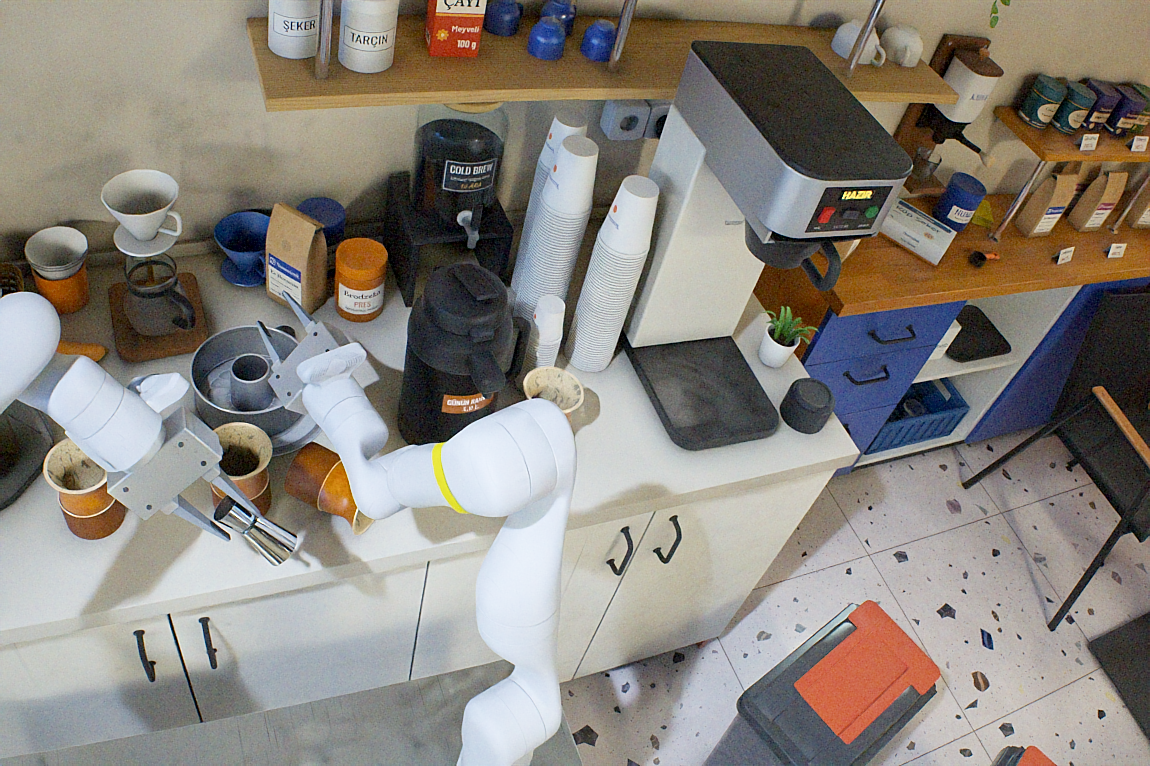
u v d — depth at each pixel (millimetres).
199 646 1408
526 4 1569
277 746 1292
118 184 1357
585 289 1602
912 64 1826
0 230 1480
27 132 1371
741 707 1858
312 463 1336
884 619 1985
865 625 1957
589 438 1610
